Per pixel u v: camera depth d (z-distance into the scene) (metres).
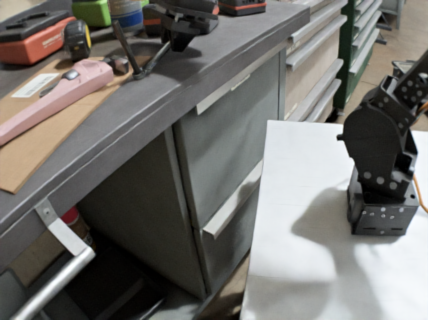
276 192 0.504
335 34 1.345
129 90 0.393
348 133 0.372
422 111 0.325
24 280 0.939
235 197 0.729
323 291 0.363
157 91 0.383
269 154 0.578
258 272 0.397
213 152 0.602
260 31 0.535
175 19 0.405
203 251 0.705
